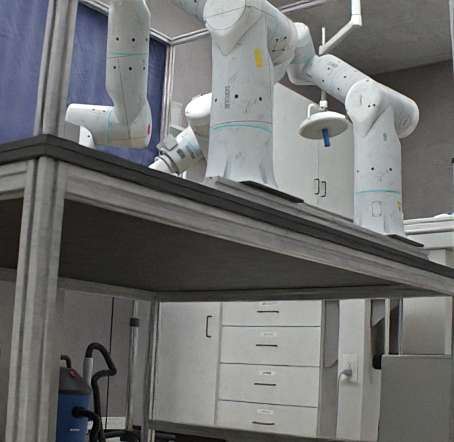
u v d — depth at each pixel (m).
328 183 5.006
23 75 2.628
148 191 1.139
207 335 3.555
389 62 5.763
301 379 3.222
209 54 4.676
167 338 3.751
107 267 2.225
